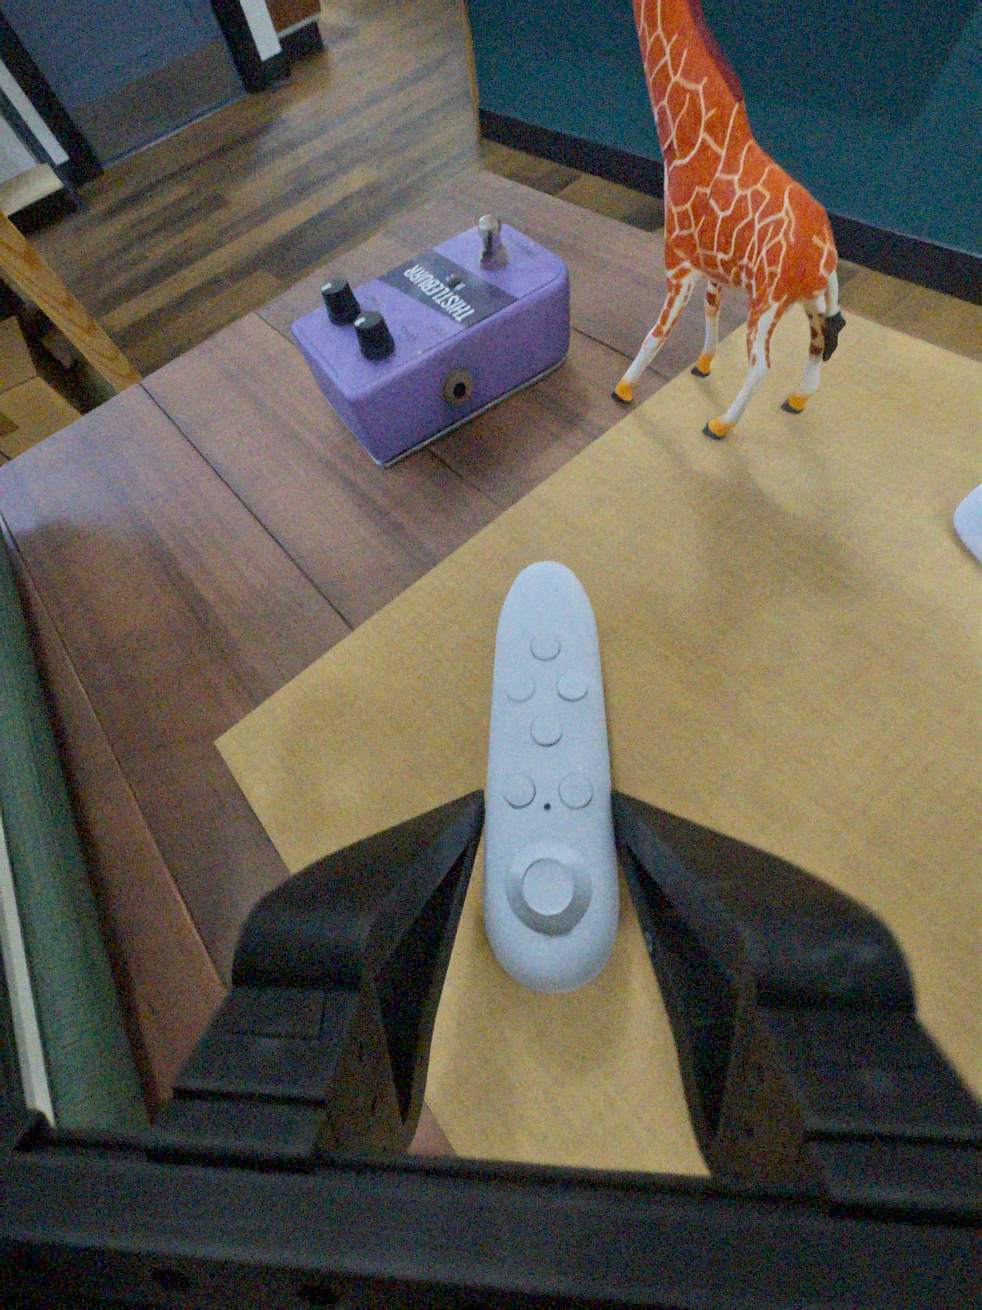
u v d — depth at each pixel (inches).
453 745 6.37
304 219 77.40
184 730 7.26
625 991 5.02
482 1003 5.15
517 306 7.85
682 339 9.24
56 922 5.12
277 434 9.79
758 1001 2.34
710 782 5.74
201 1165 2.02
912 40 41.85
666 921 4.02
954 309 49.31
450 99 88.60
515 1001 5.12
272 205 81.08
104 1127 4.33
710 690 6.19
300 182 83.19
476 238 8.79
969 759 5.45
